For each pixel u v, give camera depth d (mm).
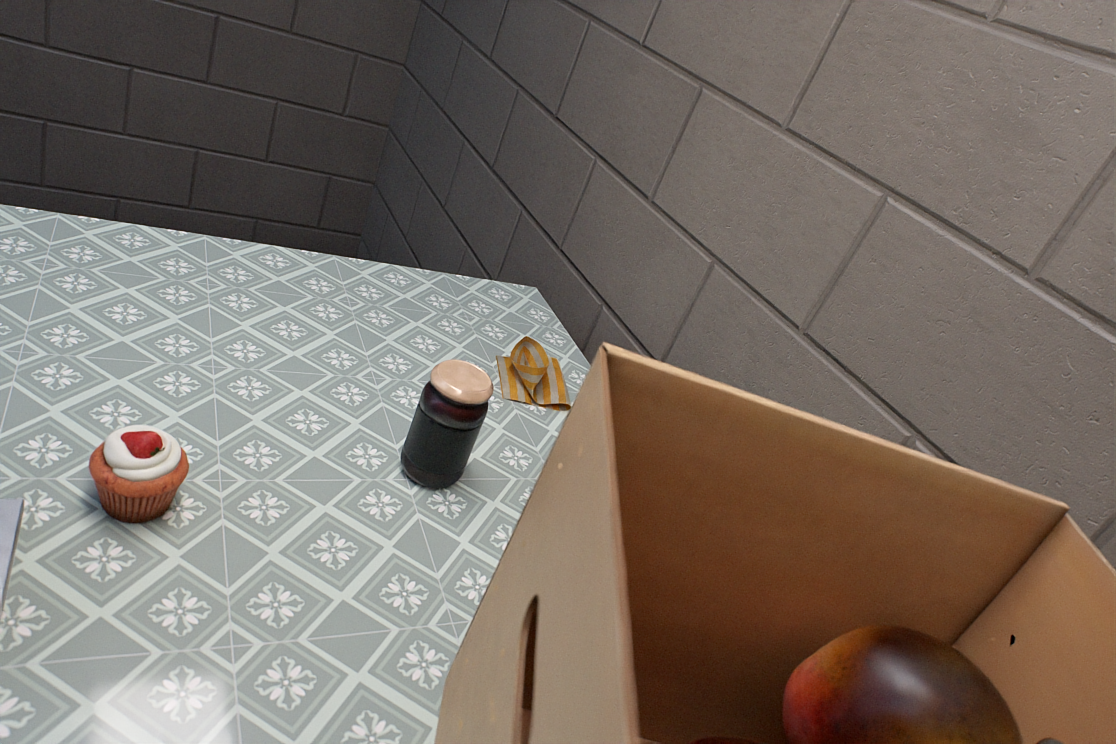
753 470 474
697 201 1151
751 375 1034
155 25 2009
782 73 1023
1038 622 484
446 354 1020
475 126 1870
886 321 864
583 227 1420
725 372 1076
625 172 1316
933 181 825
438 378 726
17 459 619
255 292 973
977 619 535
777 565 511
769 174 1031
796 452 468
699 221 1144
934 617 535
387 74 2351
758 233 1040
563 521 387
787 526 494
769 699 585
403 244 2265
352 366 914
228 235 2443
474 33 1910
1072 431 689
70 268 867
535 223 1580
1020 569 513
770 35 1046
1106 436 664
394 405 879
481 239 1802
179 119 2177
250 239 2482
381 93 2378
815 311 950
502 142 1736
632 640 551
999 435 747
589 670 274
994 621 520
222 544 629
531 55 1642
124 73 2045
